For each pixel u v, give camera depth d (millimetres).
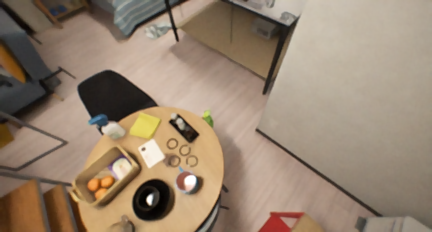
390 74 684
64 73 2306
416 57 599
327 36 741
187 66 2319
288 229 1268
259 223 1416
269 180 1580
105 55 2463
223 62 2342
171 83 2178
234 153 1712
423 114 703
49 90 1889
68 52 2513
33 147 1791
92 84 1132
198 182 891
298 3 1371
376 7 579
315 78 921
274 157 1684
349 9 630
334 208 1458
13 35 1447
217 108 1978
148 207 798
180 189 830
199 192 880
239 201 1500
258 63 1996
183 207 848
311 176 1589
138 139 1033
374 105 811
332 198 1495
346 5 627
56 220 1237
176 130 1040
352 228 1385
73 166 1684
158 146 1008
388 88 723
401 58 627
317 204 1475
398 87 696
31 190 1133
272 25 2141
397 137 844
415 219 1156
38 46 2595
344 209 1452
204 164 950
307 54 858
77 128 1890
